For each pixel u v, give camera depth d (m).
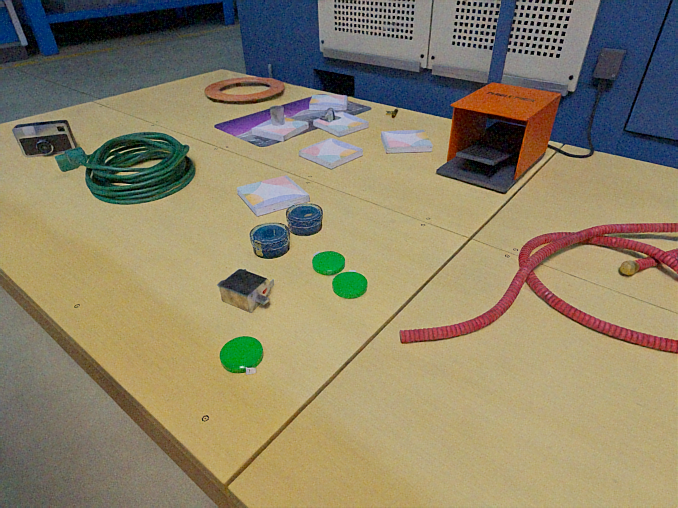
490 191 0.853
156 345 0.538
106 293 0.619
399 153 1.009
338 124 1.122
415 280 0.634
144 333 0.555
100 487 0.527
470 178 0.870
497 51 0.957
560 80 1.044
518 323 0.562
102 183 0.866
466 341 0.538
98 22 3.580
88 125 1.187
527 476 0.402
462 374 0.497
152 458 0.556
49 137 1.003
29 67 2.313
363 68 1.388
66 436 0.582
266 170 0.943
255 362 0.502
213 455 0.422
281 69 1.608
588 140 1.001
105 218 0.787
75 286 0.632
